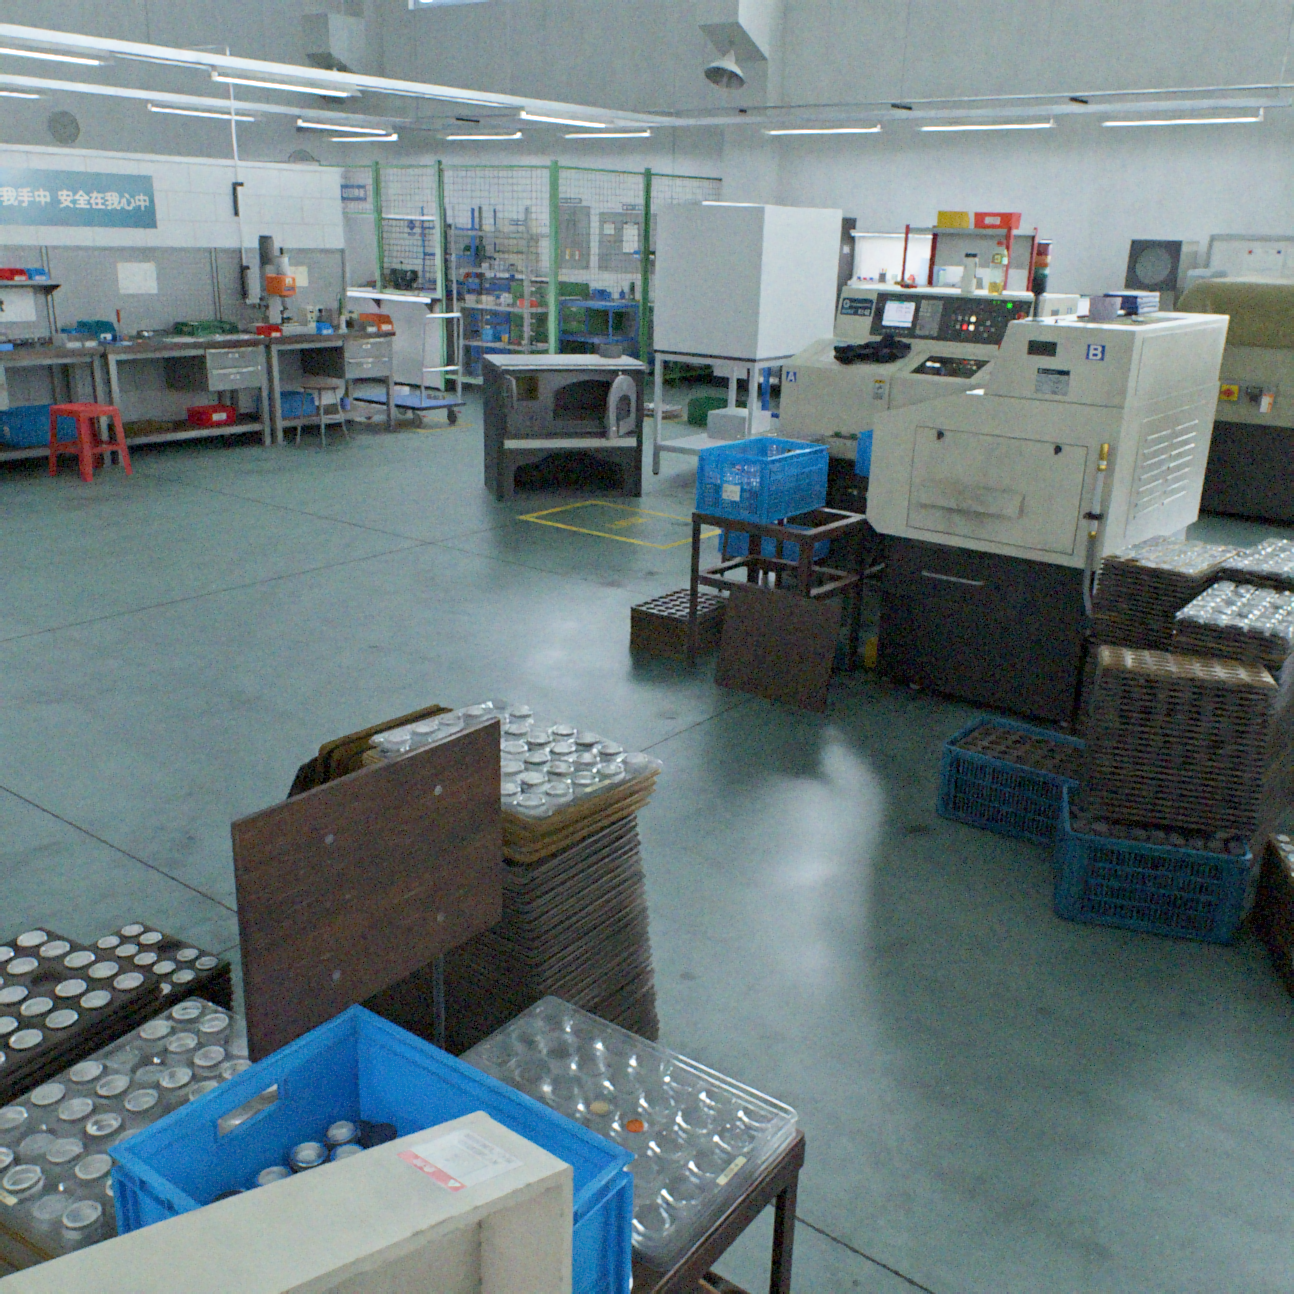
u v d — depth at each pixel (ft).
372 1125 4.905
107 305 30.287
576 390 28.140
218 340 30.474
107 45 27.117
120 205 30.030
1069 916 11.034
